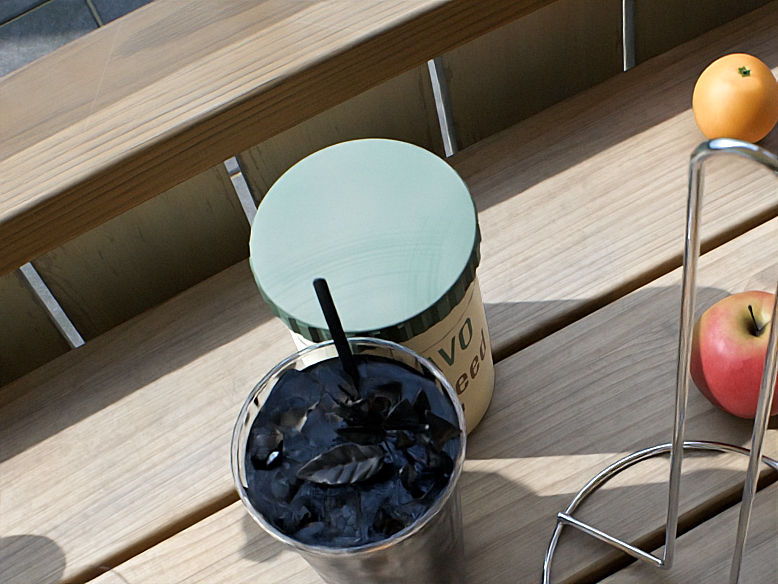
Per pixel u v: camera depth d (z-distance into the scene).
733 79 0.758
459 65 0.817
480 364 0.699
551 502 0.720
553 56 0.855
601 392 0.743
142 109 0.699
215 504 0.736
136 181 0.705
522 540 0.713
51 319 0.818
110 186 0.698
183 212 0.799
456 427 0.550
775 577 0.698
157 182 0.714
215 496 0.734
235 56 0.708
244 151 0.783
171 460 0.743
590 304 0.768
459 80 0.829
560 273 0.773
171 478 0.739
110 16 1.994
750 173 0.792
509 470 0.729
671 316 0.758
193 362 0.765
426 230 0.618
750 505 0.579
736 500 0.731
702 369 0.698
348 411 0.554
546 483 0.725
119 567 0.720
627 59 0.916
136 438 0.749
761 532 0.708
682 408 0.533
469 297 0.647
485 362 0.707
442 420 0.546
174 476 0.739
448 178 0.628
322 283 0.551
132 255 0.806
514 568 0.708
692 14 0.889
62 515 0.734
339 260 0.615
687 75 0.822
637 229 0.782
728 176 0.792
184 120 0.694
